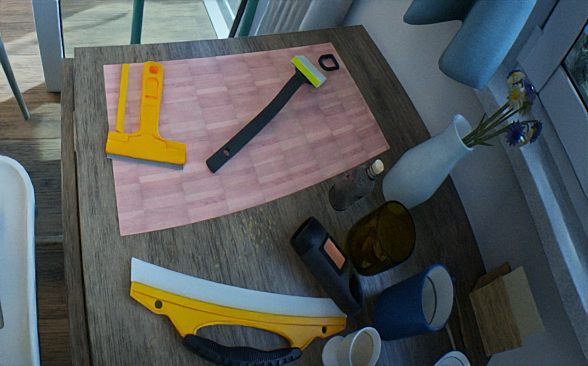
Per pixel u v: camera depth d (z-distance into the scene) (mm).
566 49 152
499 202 233
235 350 218
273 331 237
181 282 284
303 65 461
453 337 151
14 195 341
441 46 431
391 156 403
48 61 1157
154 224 332
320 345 219
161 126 428
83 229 319
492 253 208
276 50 556
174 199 356
